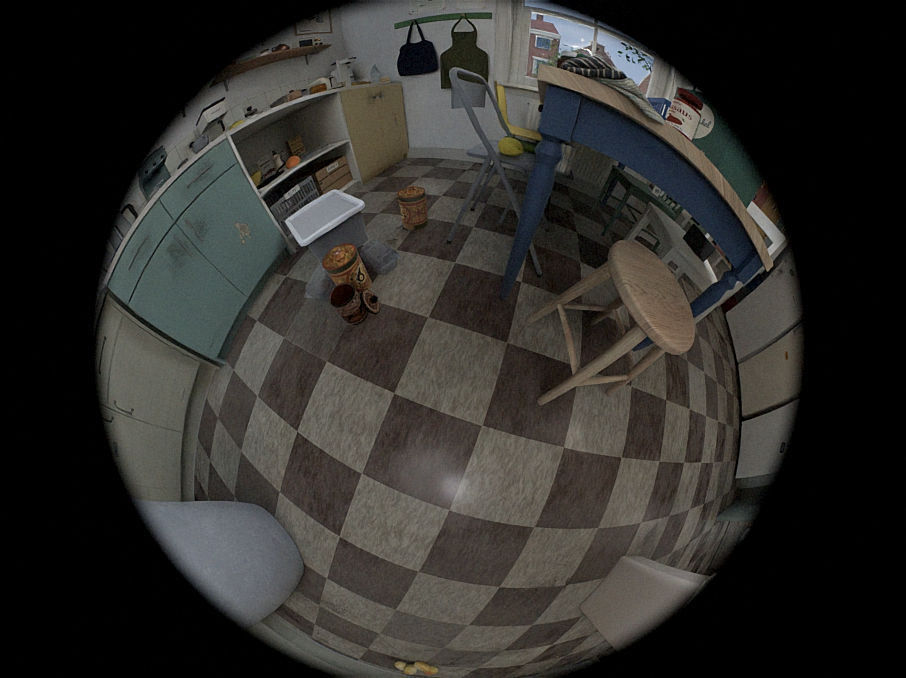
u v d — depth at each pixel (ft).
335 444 1.857
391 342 2.334
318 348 2.311
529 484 1.686
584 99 0.389
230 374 2.127
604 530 1.286
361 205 2.378
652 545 0.873
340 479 1.697
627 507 1.364
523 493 1.648
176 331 1.074
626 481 1.534
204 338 1.654
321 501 1.558
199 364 1.757
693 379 1.964
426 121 3.715
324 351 2.294
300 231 2.363
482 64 1.574
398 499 1.645
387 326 2.418
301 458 1.753
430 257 2.869
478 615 0.853
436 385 2.135
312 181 2.756
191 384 1.487
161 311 0.736
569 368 2.179
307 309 2.558
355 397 2.077
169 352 1.009
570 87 0.325
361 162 3.481
